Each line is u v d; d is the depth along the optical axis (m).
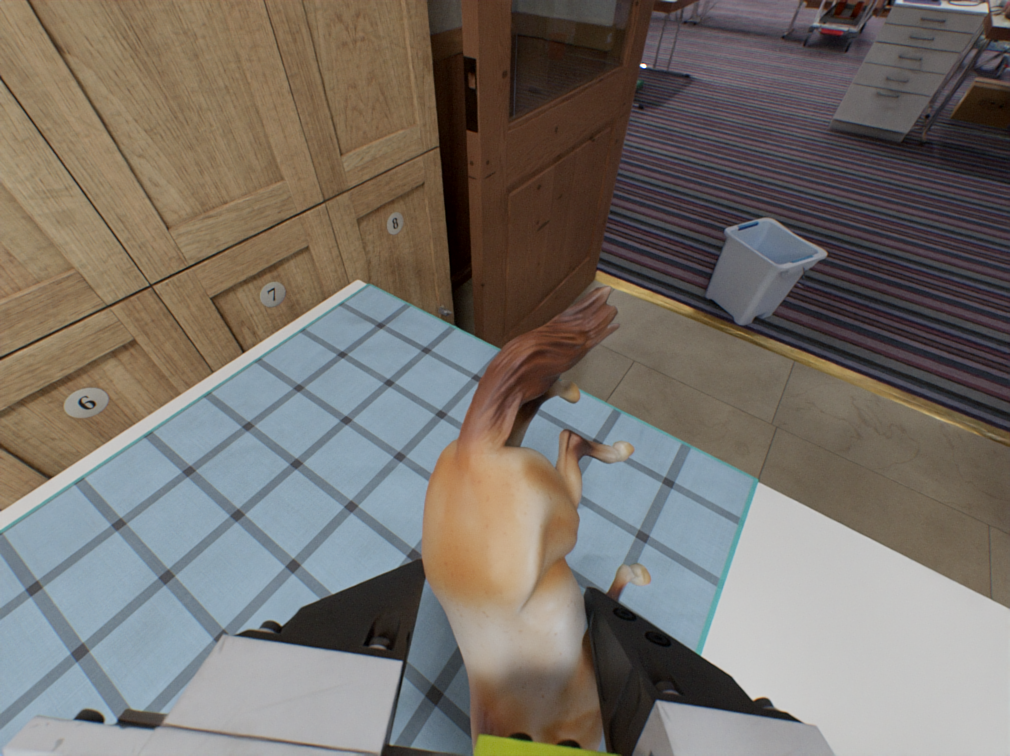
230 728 0.085
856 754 0.329
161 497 0.451
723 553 0.424
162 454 0.484
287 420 0.517
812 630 0.382
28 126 0.451
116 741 0.088
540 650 0.145
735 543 0.430
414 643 0.370
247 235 0.685
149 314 0.621
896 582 0.410
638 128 3.575
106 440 0.658
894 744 0.333
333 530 0.432
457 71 1.546
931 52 3.058
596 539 0.430
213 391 0.544
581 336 0.186
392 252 0.976
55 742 0.086
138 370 0.650
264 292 0.761
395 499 0.454
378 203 0.871
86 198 0.512
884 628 0.385
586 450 0.197
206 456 0.484
